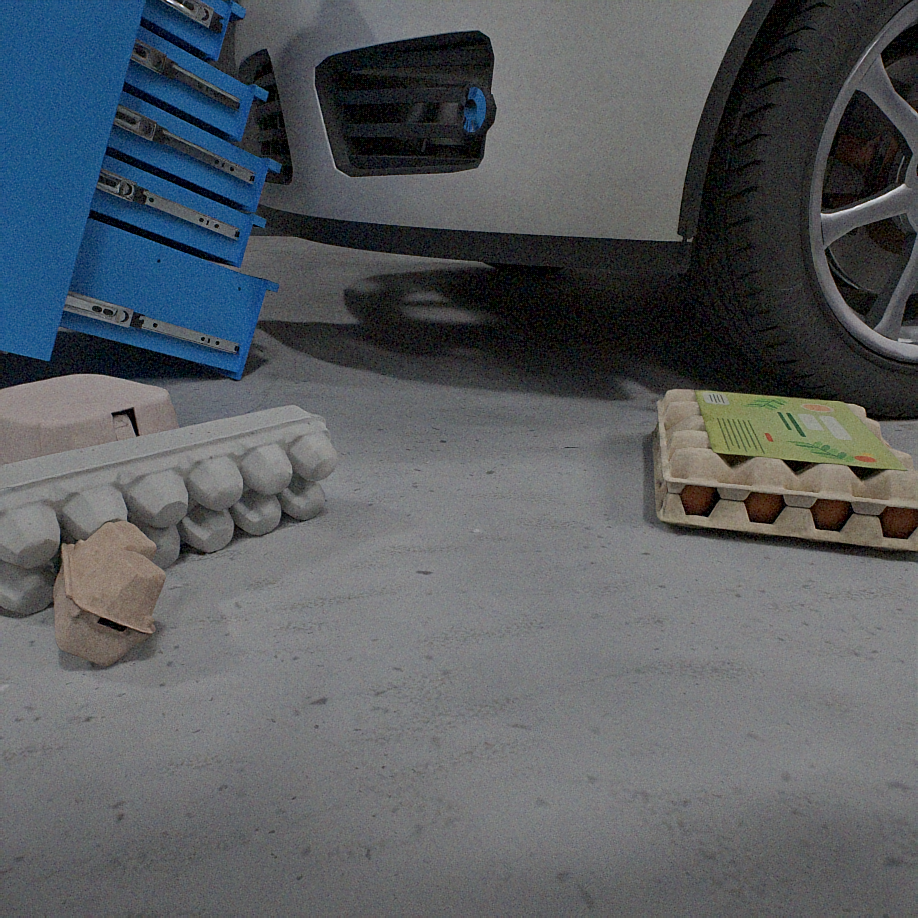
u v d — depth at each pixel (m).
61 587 0.527
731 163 0.965
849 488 0.691
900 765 0.451
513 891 0.363
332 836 0.389
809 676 0.529
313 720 0.469
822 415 0.852
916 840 0.399
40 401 0.674
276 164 1.131
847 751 0.460
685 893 0.365
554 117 0.921
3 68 0.855
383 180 1.036
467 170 0.975
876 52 0.920
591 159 0.933
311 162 1.128
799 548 0.713
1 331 0.922
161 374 1.207
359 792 0.417
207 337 1.142
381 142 1.320
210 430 0.651
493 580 0.637
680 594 0.627
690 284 1.142
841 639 0.573
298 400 1.101
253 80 1.617
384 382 1.209
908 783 0.437
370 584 0.624
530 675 0.519
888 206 1.005
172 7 0.986
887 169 1.040
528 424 1.034
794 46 0.897
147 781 0.419
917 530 0.687
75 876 0.362
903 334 1.108
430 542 0.698
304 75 1.087
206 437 0.639
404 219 1.045
